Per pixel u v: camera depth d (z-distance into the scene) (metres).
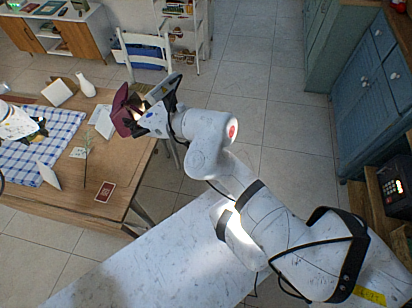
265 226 0.337
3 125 0.614
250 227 0.352
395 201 1.147
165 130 0.486
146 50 2.344
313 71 2.035
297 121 2.028
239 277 0.737
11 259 1.470
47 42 2.634
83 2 2.169
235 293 0.713
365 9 1.550
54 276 1.401
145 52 2.377
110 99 1.212
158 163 1.841
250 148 1.884
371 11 1.551
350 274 0.289
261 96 2.234
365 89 1.481
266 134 1.960
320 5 2.156
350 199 1.486
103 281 0.749
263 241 0.339
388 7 1.384
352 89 1.665
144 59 1.566
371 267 0.342
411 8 1.295
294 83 2.321
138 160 0.975
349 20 1.629
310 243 0.303
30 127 0.669
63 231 1.559
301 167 1.759
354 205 1.461
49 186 0.926
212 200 0.893
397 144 1.270
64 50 2.622
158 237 0.821
